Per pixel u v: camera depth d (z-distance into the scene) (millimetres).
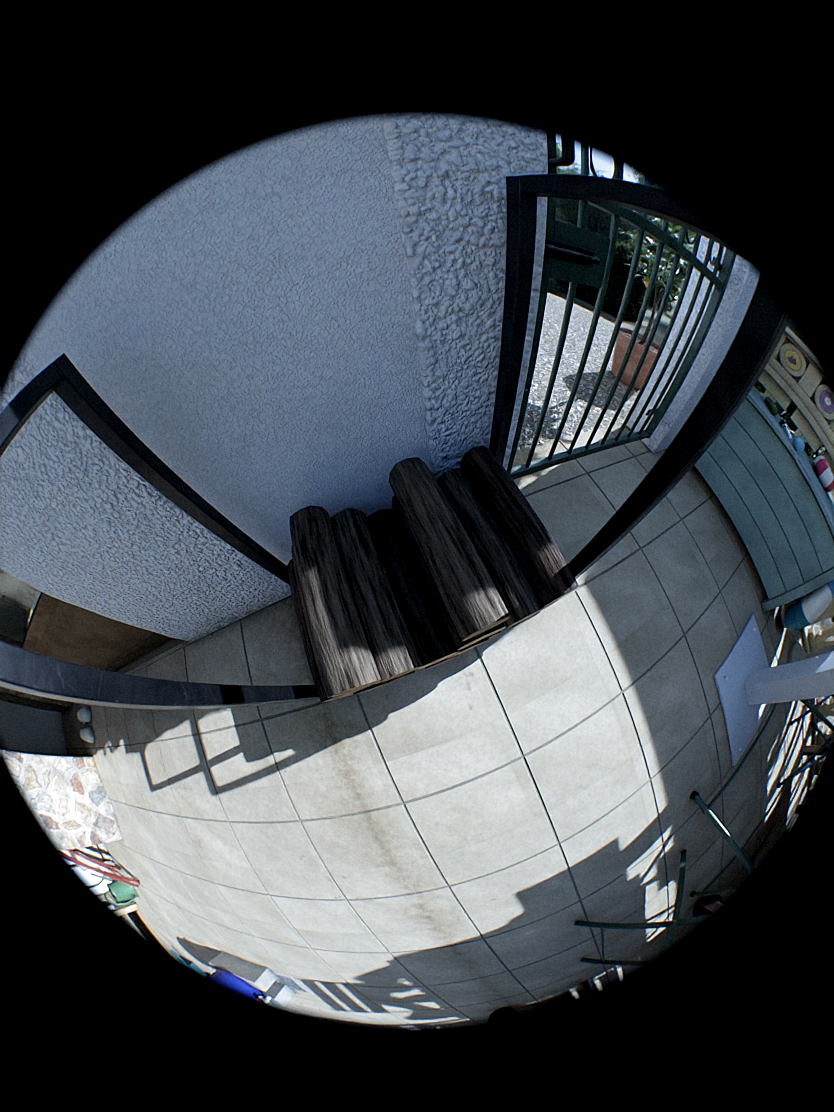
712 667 509
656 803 394
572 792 482
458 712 612
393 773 567
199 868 384
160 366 154
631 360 887
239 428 290
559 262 194
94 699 80
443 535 378
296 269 145
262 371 239
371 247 148
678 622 597
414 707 628
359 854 470
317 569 385
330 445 393
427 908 371
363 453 438
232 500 389
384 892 407
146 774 548
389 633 391
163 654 750
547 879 369
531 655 641
